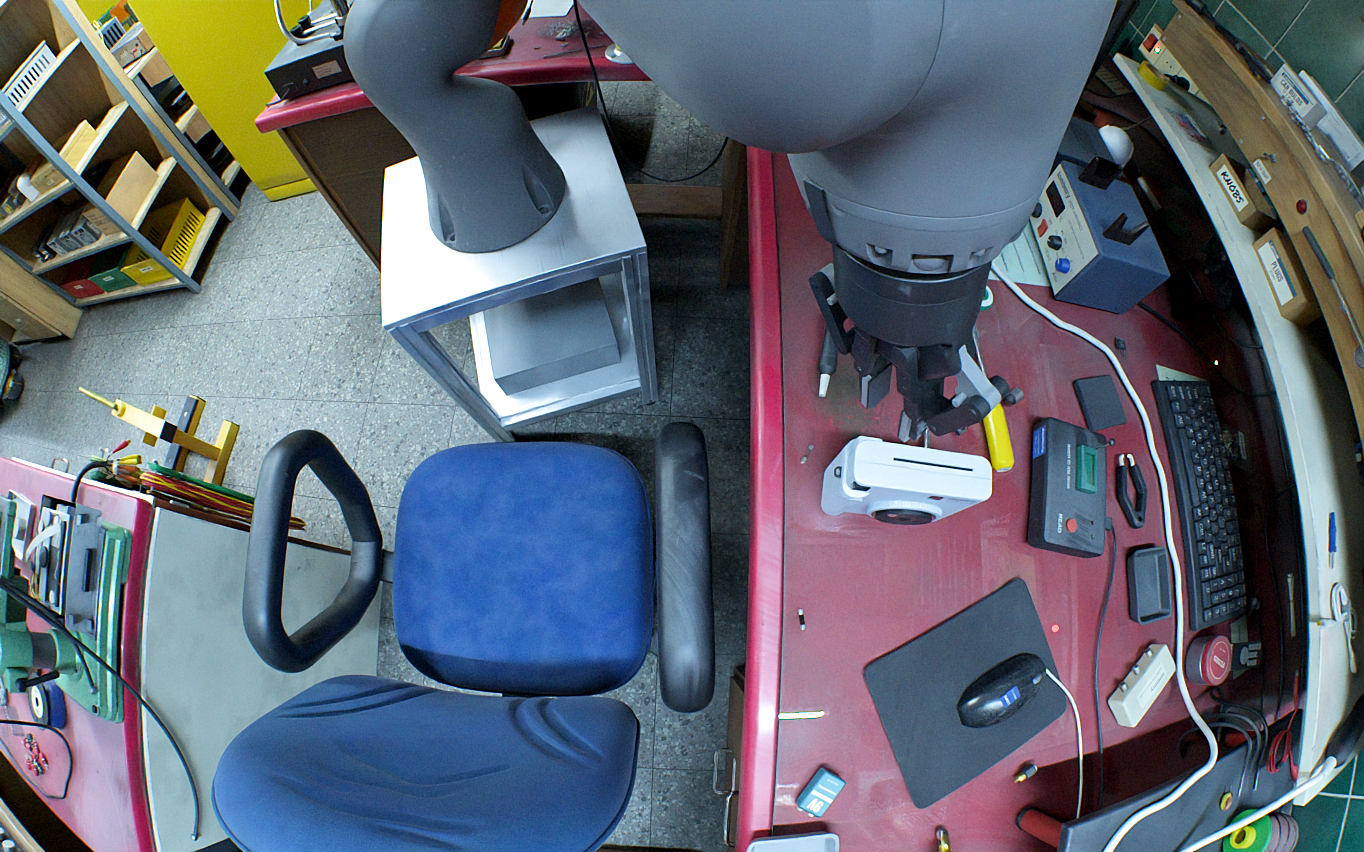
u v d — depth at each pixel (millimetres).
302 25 654
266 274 1530
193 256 1452
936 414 282
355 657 1054
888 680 461
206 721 541
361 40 400
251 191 1680
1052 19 72
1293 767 276
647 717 1151
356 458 1326
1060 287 594
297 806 279
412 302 733
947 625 479
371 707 511
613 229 780
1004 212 142
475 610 793
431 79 482
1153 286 533
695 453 609
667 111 1781
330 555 992
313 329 1456
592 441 1365
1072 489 490
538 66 739
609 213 790
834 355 551
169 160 1198
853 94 86
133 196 1075
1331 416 323
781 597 490
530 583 814
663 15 88
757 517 519
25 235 993
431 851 274
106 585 403
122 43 791
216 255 1568
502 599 804
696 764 1115
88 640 366
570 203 796
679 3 82
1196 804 291
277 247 1570
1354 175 293
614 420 1385
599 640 782
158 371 1395
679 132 1741
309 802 291
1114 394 564
